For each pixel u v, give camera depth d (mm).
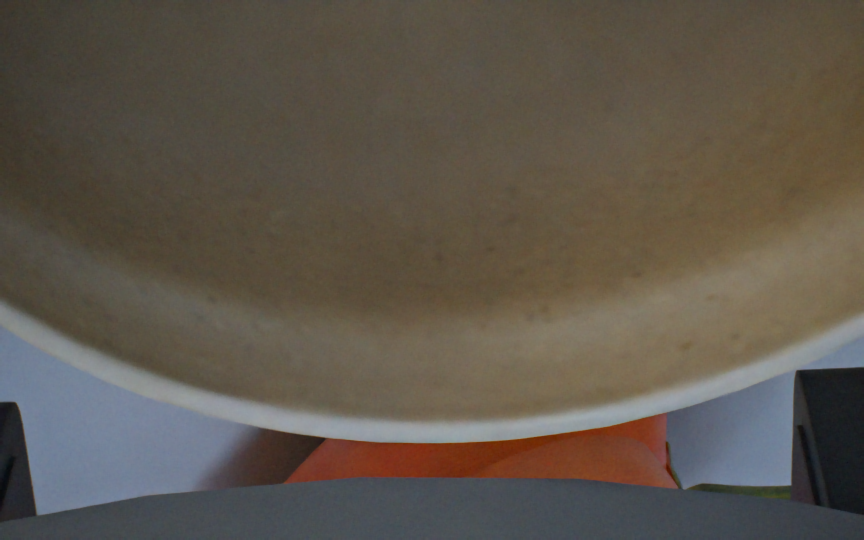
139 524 64
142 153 281
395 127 300
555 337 277
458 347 275
